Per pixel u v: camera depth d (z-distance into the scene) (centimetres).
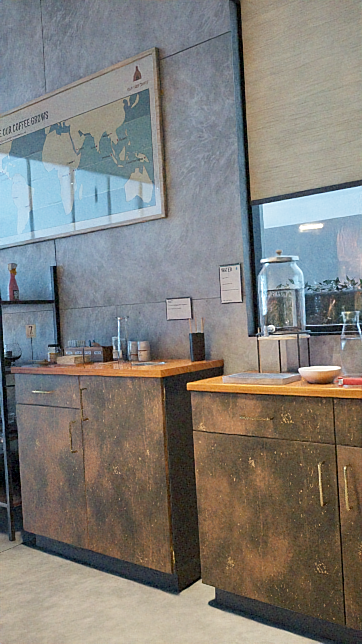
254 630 216.8
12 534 319.5
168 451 245.9
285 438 208.7
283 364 258.6
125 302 316.4
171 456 247.2
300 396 204.6
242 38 269.2
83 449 275.8
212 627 220.5
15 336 378.1
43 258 357.3
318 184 248.7
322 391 198.1
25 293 369.8
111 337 324.1
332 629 207.2
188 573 256.2
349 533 195.3
